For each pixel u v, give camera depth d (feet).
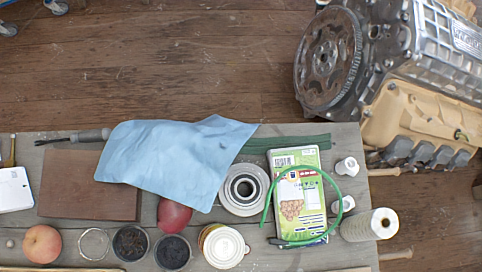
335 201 2.451
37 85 5.658
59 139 2.436
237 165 2.352
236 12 6.387
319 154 2.593
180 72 5.918
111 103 5.656
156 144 2.147
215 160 2.169
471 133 3.905
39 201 2.156
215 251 1.998
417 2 3.252
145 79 5.832
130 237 2.268
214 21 6.288
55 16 6.107
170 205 2.172
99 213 2.169
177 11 6.302
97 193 2.206
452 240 5.372
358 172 2.573
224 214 2.409
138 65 5.902
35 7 6.145
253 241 2.367
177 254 2.260
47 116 5.503
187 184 2.168
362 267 2.307
